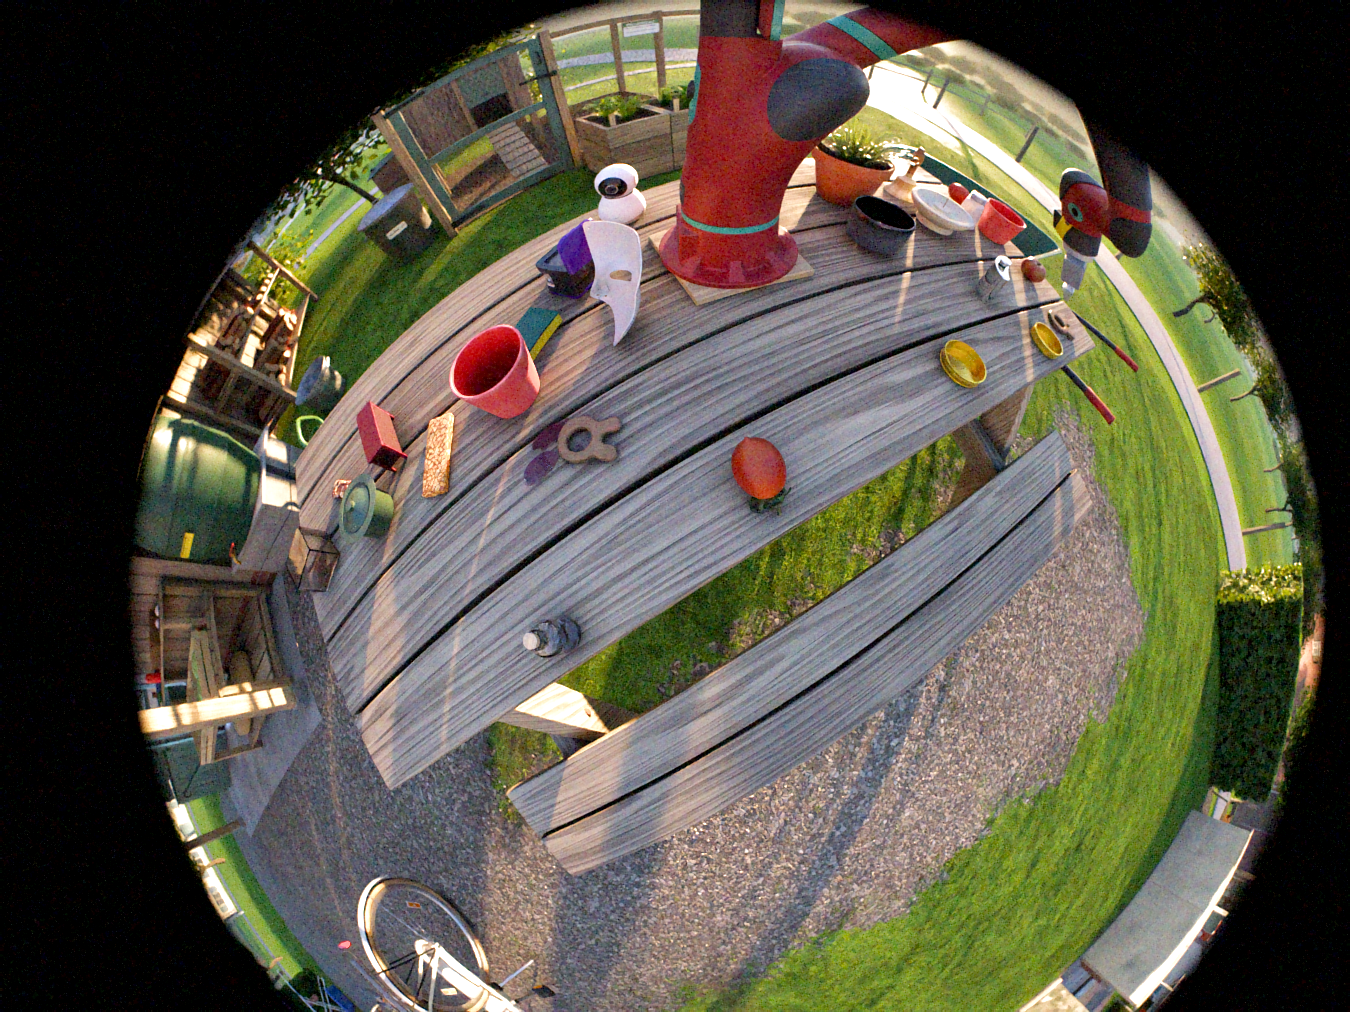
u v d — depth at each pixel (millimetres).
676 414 450
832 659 747
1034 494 773
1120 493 1266
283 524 951
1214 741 1293
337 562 429
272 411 987
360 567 431
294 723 1105
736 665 742
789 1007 1132
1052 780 1213
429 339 443
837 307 462
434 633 436
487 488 441
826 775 1188
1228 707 1151
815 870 1177
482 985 818
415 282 1195
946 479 1227
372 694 430
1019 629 1222
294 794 1084
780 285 460
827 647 748
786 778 1184
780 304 463
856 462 454
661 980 1141
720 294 446
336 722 1128
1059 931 1195
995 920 1187
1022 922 1190
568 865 718
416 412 440
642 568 444
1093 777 1221
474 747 1156
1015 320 475
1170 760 1251
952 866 1190
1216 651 1302
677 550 446
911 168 389
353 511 364
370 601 431
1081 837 1212
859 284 465
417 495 438
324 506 430
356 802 1117
